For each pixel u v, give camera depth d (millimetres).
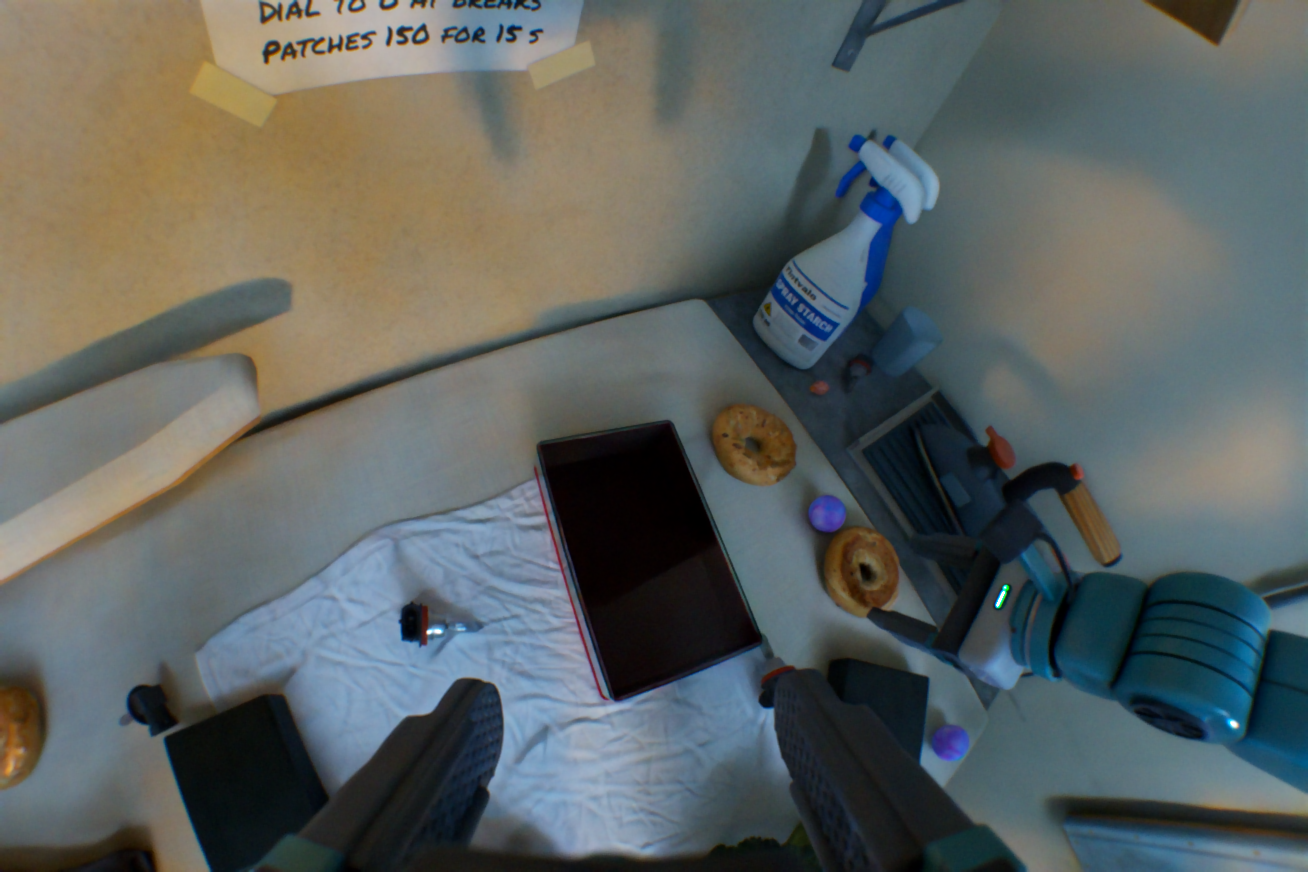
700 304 524
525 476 359
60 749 126
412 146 225
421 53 177
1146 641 120
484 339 423
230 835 142
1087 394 404
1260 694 73
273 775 172
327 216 228
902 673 316
